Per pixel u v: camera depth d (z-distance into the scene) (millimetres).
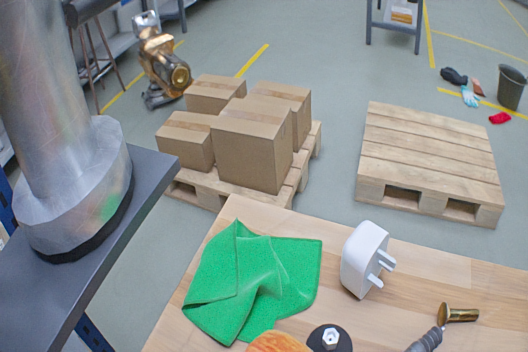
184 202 1646
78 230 249
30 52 186
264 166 1348
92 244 267
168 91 1880
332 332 288
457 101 2141
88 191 249
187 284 362
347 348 292
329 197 1594
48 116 219
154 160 356
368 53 2735
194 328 324
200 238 1479
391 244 378
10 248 271
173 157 356
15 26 167
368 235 313
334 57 2695
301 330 316
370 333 304
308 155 1618
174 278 1333
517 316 275
